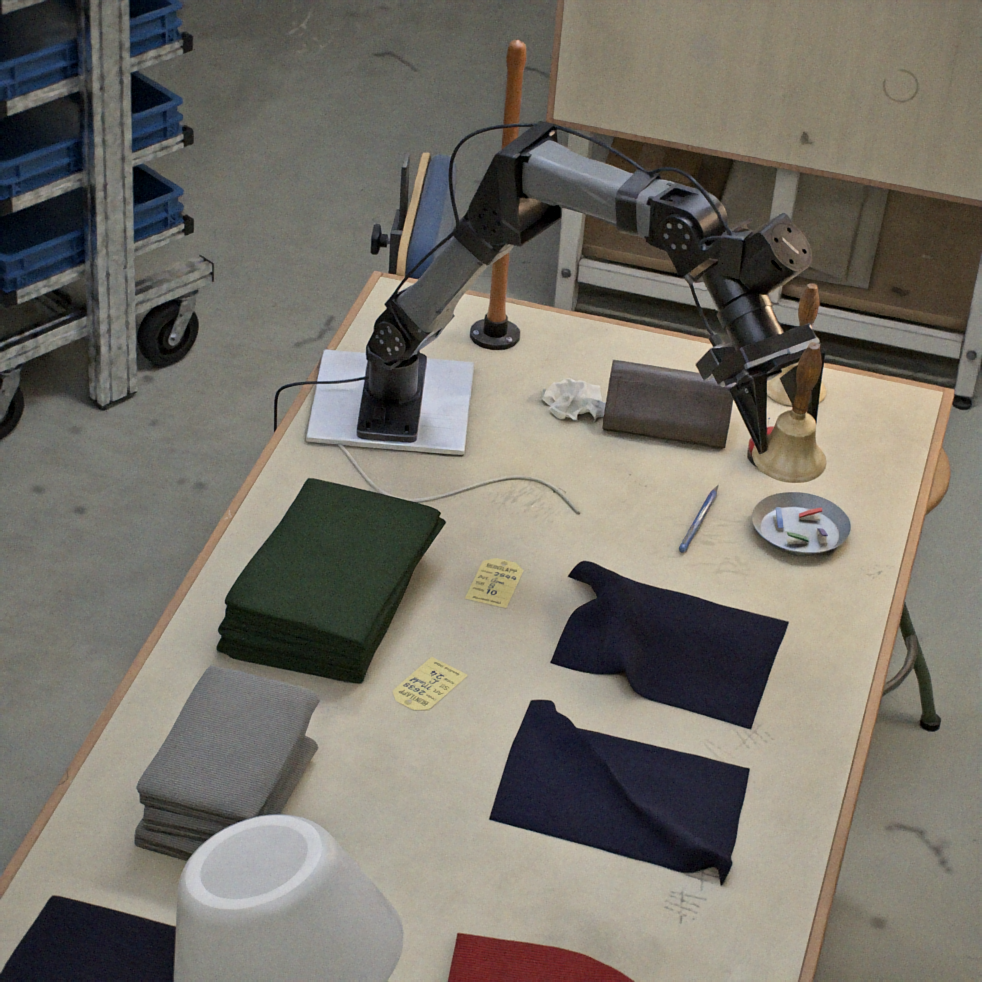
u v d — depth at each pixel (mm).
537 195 2919
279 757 2606
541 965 2499
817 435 3269
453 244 3035
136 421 4714
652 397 3222
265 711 2654
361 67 5884
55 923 2434
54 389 4779
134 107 4673
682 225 2804
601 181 2868
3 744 4001
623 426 3231
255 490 3099
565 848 2644
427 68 5901
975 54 4439
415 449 3181
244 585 2840
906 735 4155
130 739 2733
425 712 2798
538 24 6118
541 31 6090
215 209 5337
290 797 2678
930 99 4505
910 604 4429
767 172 5111
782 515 3126
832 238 5031
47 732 4029
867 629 2962
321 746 2743
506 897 2582
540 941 2537
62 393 4770
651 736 2790
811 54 4520
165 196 4664
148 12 4530
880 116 4547
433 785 2706
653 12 4557
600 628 2911
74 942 2416
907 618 4029
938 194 4597
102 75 4341
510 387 3311
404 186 3751
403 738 2762
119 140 4434
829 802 2725
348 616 2807
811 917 2587
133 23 4399
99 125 4385
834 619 2973
